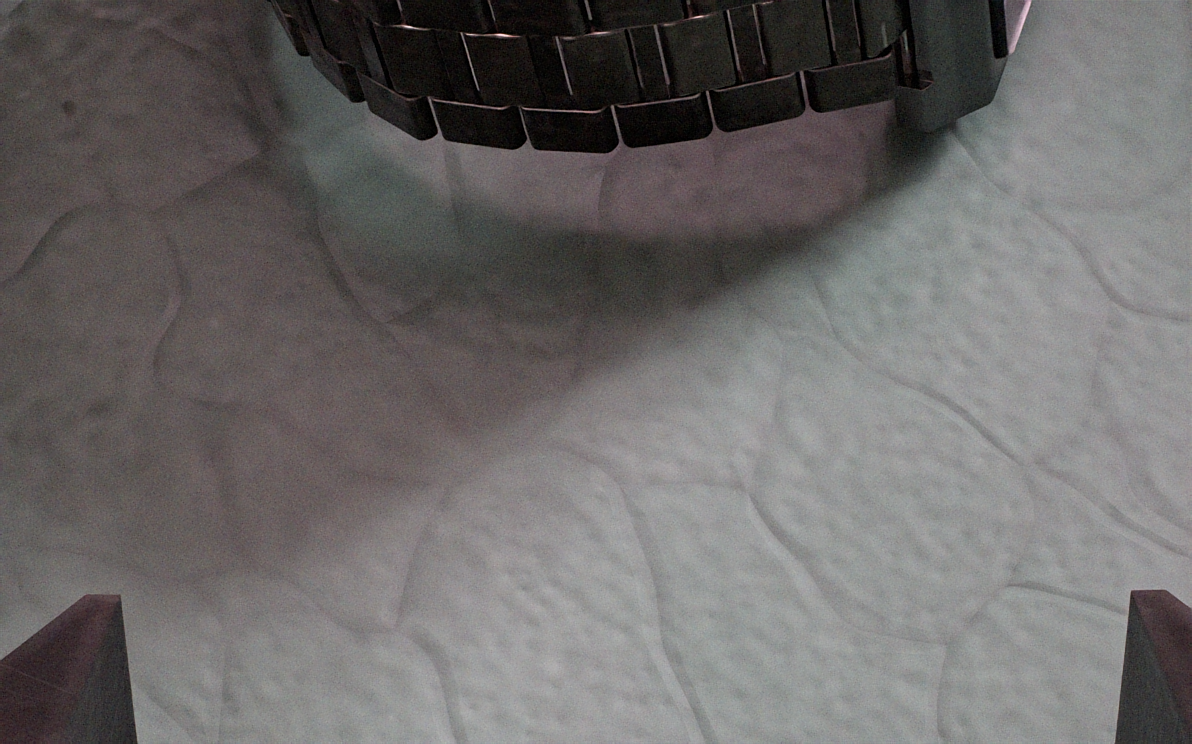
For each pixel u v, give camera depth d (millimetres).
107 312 226
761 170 231
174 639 210
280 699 208
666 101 220
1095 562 211
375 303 226
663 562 212
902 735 204
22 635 211
